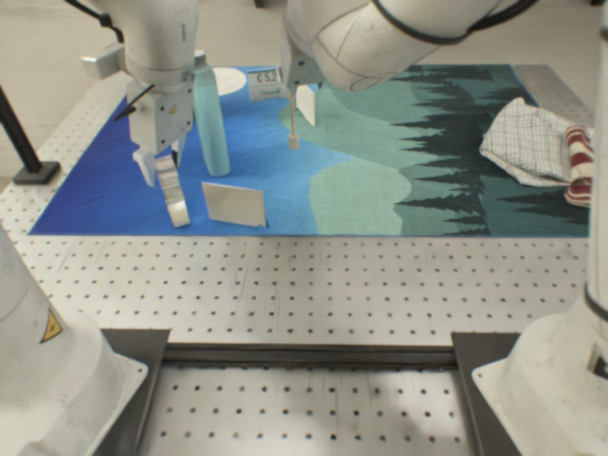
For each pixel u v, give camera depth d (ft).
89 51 4.917
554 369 1.228
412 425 1.484
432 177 2.501
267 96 3.213
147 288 1.947
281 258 2.065
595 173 0.590
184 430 1.487
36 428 1.170
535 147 2.565
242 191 2.080
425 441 1.445
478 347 1.600
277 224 2.230
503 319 1.790
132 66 1.608
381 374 1.623
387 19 0.889
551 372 1.238
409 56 1.000
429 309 1.833
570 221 2.208
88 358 1.321
